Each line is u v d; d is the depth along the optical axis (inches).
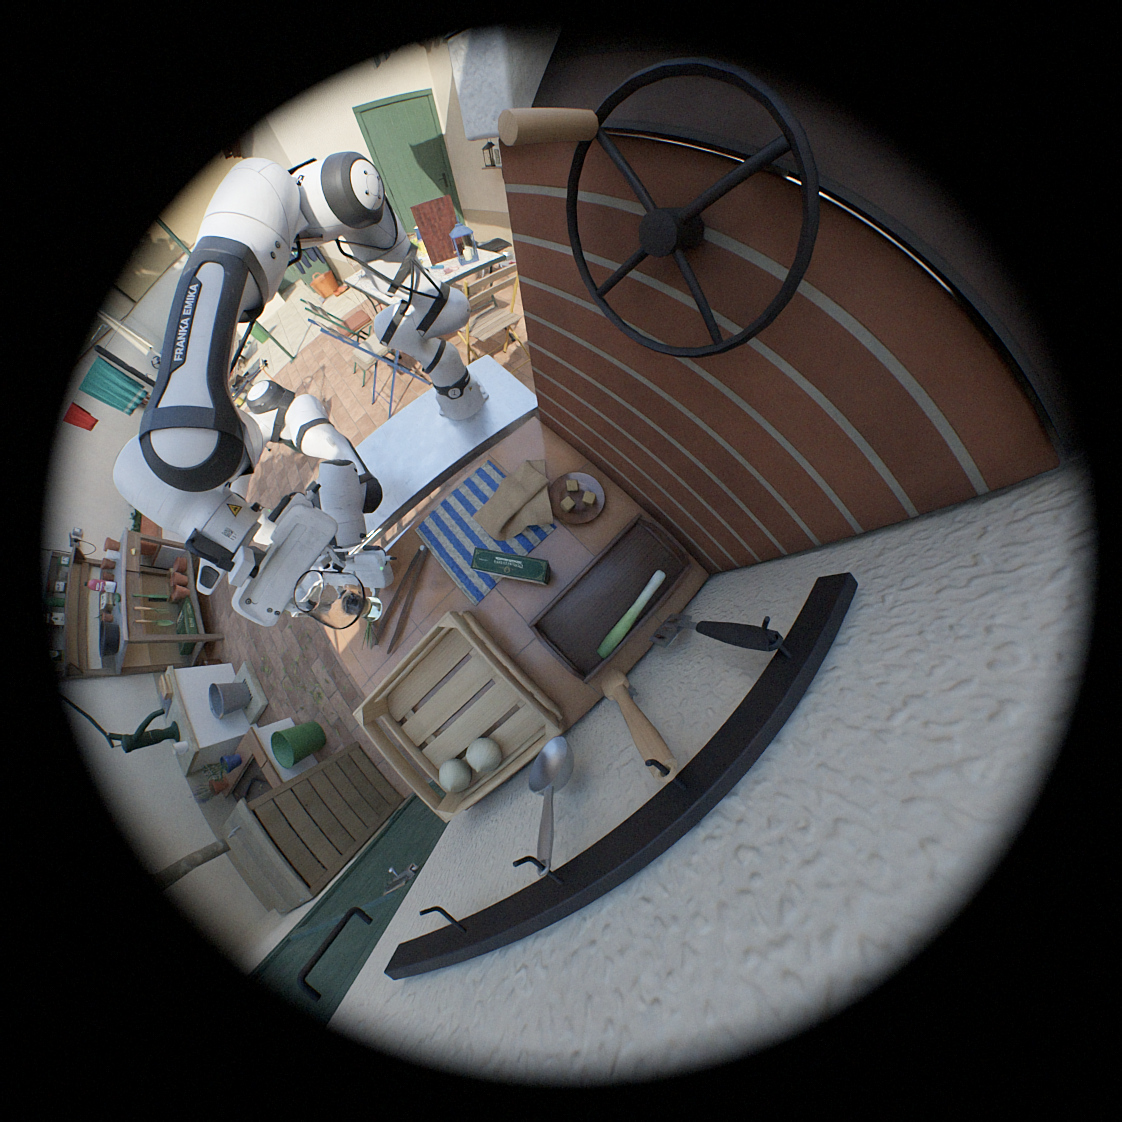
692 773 6.07
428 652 19.23
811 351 5.07
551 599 20.95
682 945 2.27
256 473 64.11
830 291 3.45
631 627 20.23
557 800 11.35
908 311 2.28
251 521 7.75
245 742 32.69
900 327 2.67
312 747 41.12
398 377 70.23
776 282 4.31
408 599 20.49
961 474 3.12
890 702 3.36
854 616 6.05
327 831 24.39
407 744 17.06
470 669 19.27
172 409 2.83
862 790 2.62
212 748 29.11
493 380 31.13
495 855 9.47
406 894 9.05
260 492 62.14
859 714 3.92
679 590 21.07
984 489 2.63
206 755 27.47
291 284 110.01
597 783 10.55
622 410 14.82
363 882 14.47
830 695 5.09
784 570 12.14
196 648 41.79
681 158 2.80
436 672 19.16
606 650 18.54
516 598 20.96
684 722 9.97
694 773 6.01
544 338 14.07
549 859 5.47
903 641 3.92
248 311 4.90
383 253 9.61
